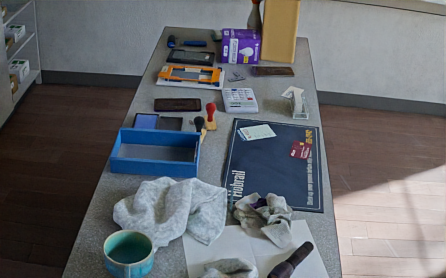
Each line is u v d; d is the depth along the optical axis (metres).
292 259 1.141
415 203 2.819
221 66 1.968
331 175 2.997
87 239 1.196
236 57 1.979
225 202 1.318
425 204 2.814
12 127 3.219
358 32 3.369
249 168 1.455
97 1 3.371
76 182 2.816
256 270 1.087
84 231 1.217
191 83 1.825
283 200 1.273
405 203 2.816
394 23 3.312
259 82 1.880
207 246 1.204
